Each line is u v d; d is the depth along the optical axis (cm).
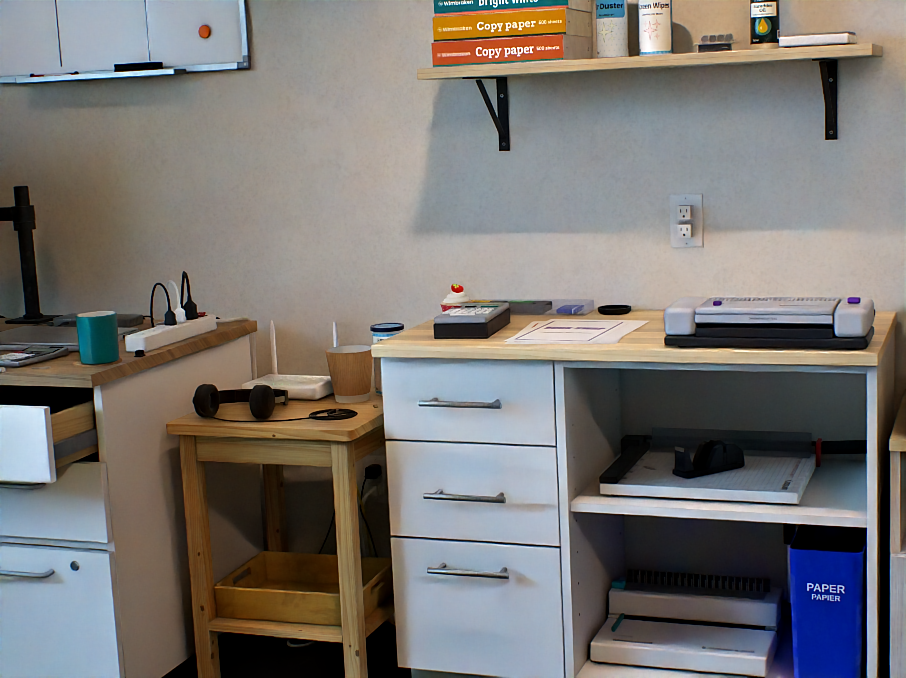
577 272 319.0
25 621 296.5
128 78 349.6
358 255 336.5
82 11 349.7
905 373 298.4
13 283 371.2
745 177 302.9
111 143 354.3
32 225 350.9
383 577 311.8
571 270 319.3
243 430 291.2
